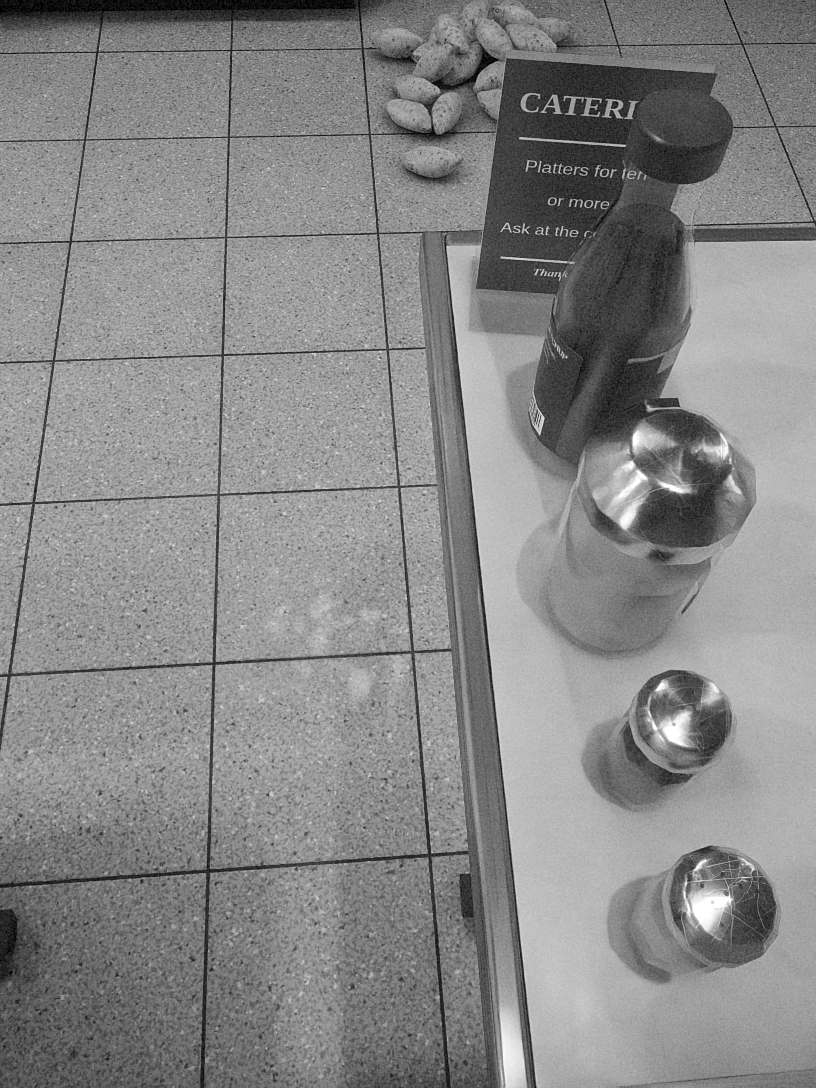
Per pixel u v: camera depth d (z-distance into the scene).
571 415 0.480
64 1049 1.028
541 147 0.484
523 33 1.823
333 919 1.103
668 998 0.392
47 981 1.060
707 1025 0.387
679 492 0.359
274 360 1.513
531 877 0.414
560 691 0.457
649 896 0.388
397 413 1.470
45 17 1.936
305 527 1.363
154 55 1.888
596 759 0.441
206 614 1.289
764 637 0.475
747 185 1.760
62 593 1.297
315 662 1.260
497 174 0.500
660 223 0.377
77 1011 1.046
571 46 1.952
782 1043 0.385
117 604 1.292
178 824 1.150
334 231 1.662
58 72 1.851
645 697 0.372
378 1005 1.060
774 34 1.999
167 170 1.723
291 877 1.124
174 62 1.879
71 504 1.367
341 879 1.125
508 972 0.395
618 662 0.466
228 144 1.764
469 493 0.513
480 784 0.434
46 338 1.518
